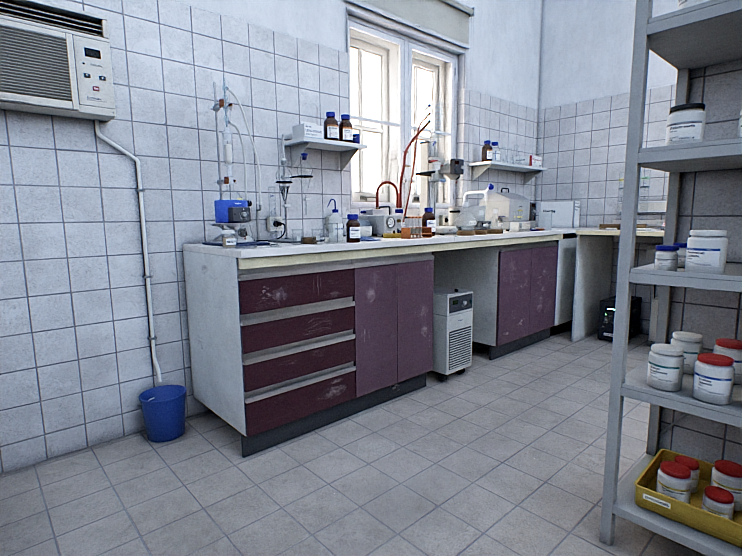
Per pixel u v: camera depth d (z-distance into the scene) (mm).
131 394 2132
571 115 4139
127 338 2096
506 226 3476
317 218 2750
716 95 1433
